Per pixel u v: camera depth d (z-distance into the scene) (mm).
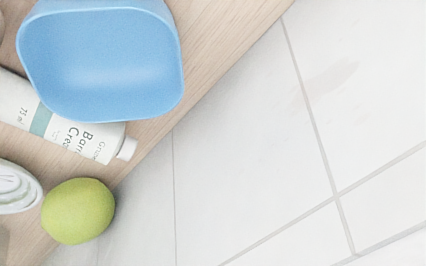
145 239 365
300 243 221
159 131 397
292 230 228
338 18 255
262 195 258
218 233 282
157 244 345
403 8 216
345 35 245
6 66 320
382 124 203
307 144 241
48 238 543
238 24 310
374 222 190
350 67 233
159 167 389
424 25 203
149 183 395
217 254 275
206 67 340
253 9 301
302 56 271
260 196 259
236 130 305
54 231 400
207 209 302
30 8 284
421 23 204
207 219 298
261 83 299
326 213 213
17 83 320
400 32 213
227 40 321
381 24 225
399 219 180
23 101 325
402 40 210
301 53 273
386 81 210
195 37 316
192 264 295
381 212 188
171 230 334
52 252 574
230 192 286
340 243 201
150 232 361
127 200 424
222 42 322
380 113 207
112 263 404
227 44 324
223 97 336
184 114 382
